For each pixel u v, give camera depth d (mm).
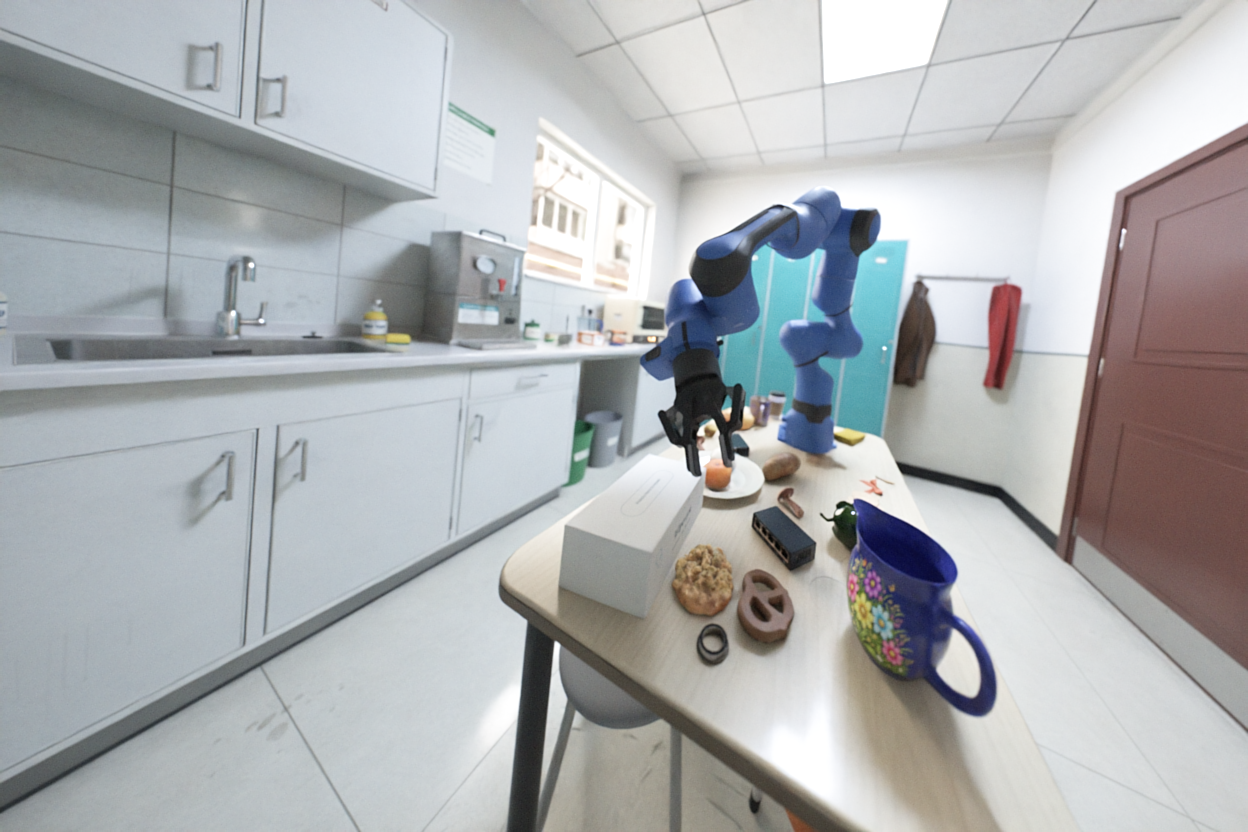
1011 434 2103
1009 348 2069
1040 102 1799
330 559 815
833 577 392
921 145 2299
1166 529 1114
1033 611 1202
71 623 533
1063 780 720
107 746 597
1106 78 1605
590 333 1795
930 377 2312
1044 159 2072
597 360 2192
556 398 1434
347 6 863
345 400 804
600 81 2039
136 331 788
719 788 644
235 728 648
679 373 411
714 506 516
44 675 519
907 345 2211
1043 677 953
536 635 357
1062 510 1574
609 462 1951
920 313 2223
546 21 1657
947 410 2268
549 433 1422
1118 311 1425
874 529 352
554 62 1756
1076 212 1773
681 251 3180
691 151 2742
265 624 730
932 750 233
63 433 510
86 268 731
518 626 920
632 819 591
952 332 2261
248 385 667
